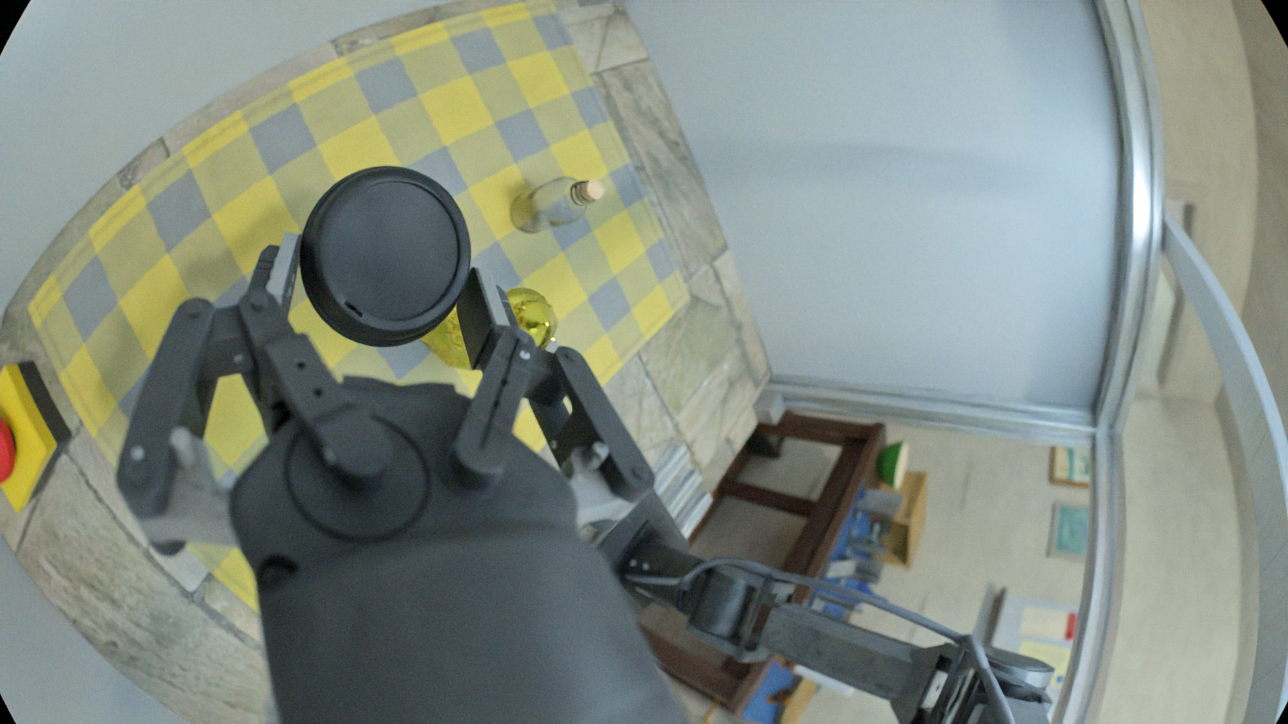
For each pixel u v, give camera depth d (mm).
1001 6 206
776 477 1948
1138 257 224
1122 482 283
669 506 537
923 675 232
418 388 104
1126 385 294
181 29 82
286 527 59
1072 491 1132
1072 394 386
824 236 507
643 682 57
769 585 366
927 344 505
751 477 1998
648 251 498
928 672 229
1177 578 586
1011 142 290
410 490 82
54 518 85
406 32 266
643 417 517
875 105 361
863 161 412
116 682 89
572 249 424
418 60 282
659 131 494
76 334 113
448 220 144
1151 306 233
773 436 1969
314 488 68
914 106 335
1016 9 197
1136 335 265
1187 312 809
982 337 443
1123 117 177
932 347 502
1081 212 274
